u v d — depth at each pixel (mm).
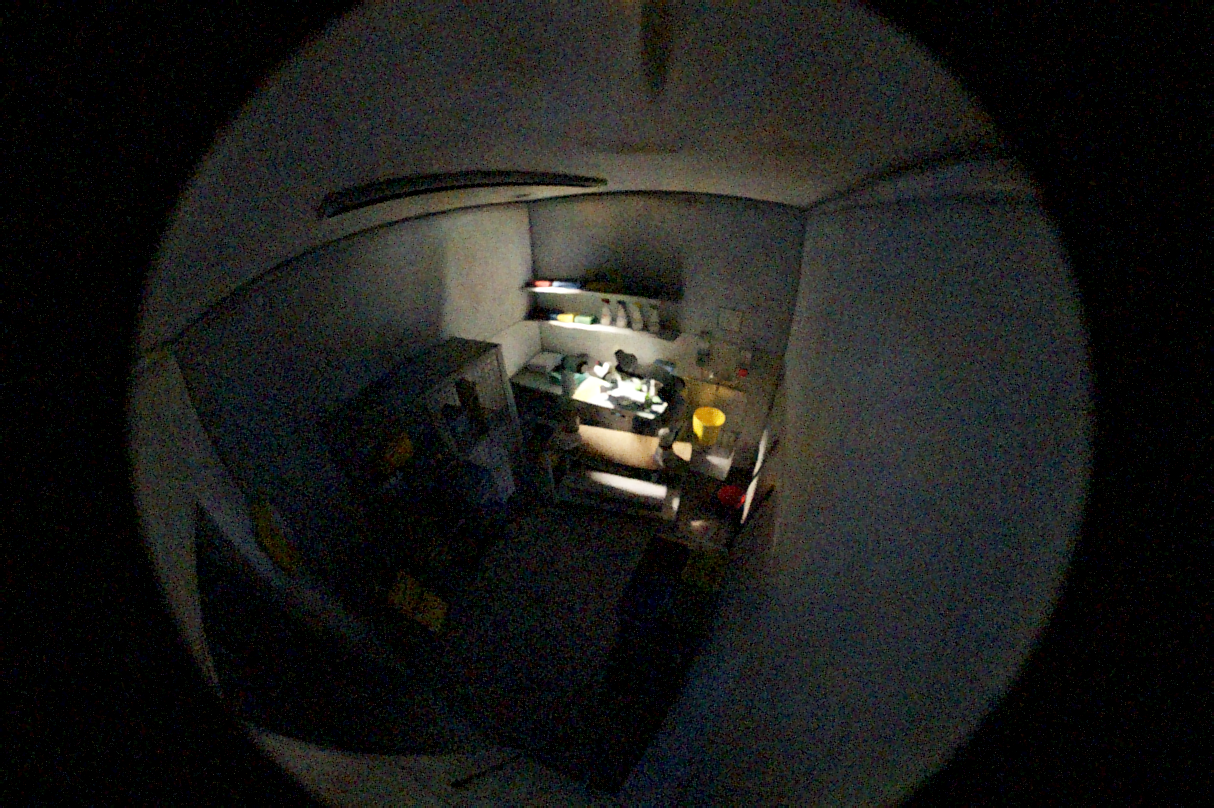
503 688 1567
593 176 1308
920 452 291
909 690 107
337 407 1578
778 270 2069
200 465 432
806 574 608
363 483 1370
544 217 2672
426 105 216
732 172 933
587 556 2569
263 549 748
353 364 1634
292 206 313
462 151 505
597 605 2192
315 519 1455
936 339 271
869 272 566
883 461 410
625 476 3294
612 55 177
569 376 2310
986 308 143
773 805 118
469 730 1221
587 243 2665
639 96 306
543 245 2861
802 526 797
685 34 121
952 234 183
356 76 77
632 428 2884
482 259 2429
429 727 1151
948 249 204
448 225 1972
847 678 231
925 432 287
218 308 560
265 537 774
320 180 286
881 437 439
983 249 122
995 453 128
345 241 1256
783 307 2211
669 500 2870
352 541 1775
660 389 2015
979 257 135
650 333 2735
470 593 2209
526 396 3560
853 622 305
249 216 190
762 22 71
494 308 2765
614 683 1565
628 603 1252
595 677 1696
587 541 2696
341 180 354
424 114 242
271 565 748
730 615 1289
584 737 1292
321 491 1508
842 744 134
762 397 2725
